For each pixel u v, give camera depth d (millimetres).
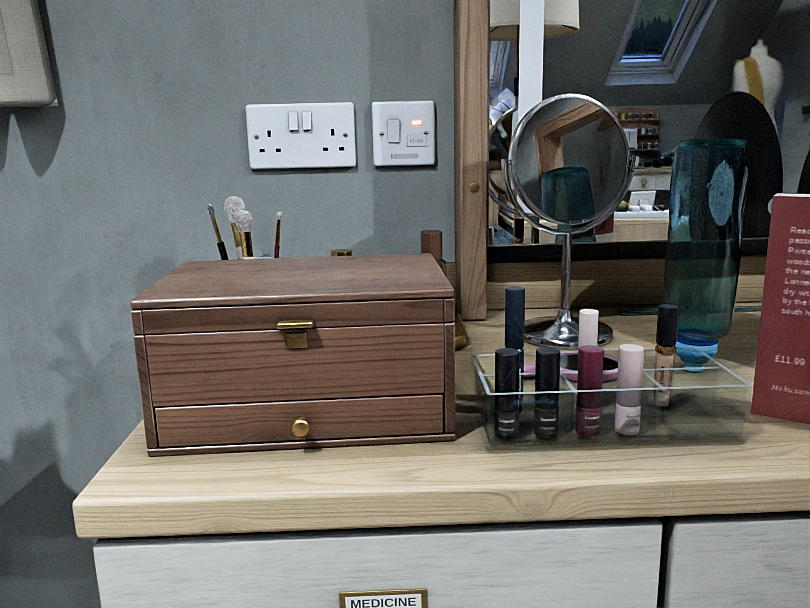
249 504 485
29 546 1059
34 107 909
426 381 546
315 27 898
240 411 541
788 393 582
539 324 841
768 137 886
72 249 955
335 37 902
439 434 559
